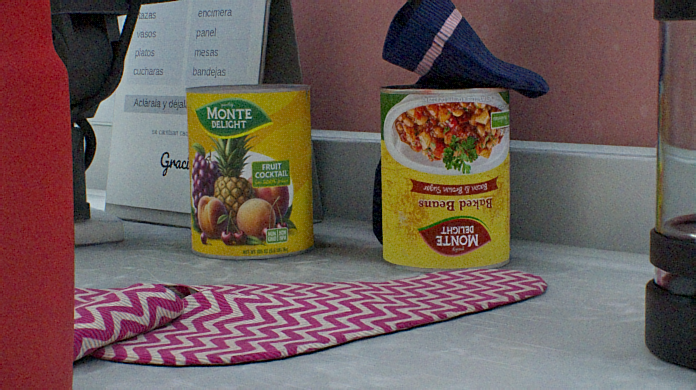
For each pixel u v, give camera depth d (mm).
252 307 550
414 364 478
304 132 719
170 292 537
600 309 565
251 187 701
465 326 538
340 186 828
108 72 768
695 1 444
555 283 625
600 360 479
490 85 658
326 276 654
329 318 540
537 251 716
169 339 512
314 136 851
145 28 861
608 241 693
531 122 739
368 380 457
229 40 804
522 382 451
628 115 694
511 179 732
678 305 464
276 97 699
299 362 484
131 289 531
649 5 677
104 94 767
